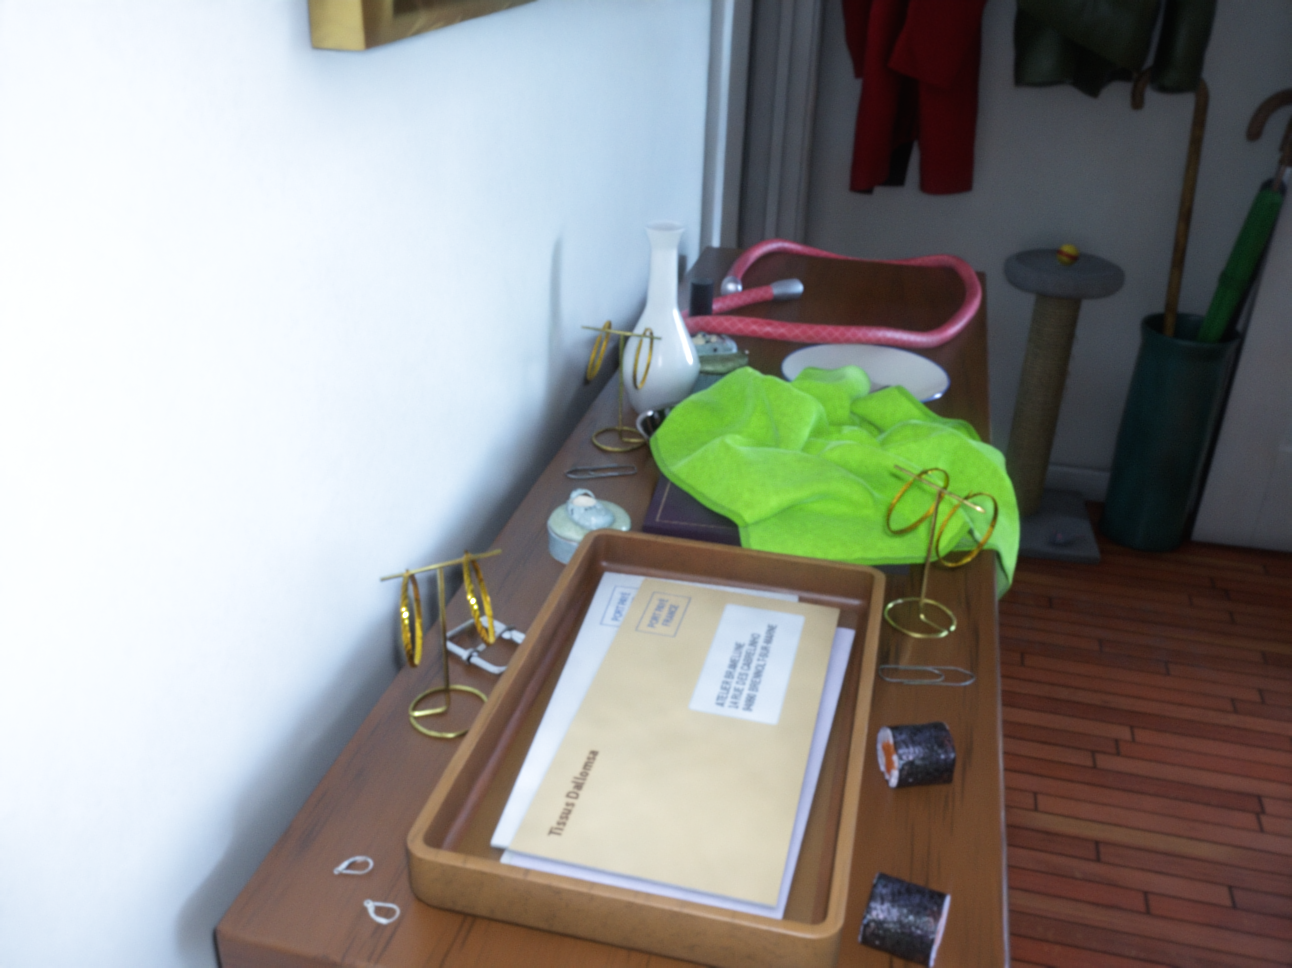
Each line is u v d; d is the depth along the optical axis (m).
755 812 0.514
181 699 0.458
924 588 0.661
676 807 0.515
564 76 0.818
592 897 0.450
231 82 0.437
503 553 0.725
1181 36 1.990
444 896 0.469
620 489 0.804
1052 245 2.366
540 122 0.781
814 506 0.751
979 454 0.805
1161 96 2.206
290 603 0.534
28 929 0.389
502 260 0.745
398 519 0.640
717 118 1.332
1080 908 1.546
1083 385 2.473
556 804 0.515
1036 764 1.795
